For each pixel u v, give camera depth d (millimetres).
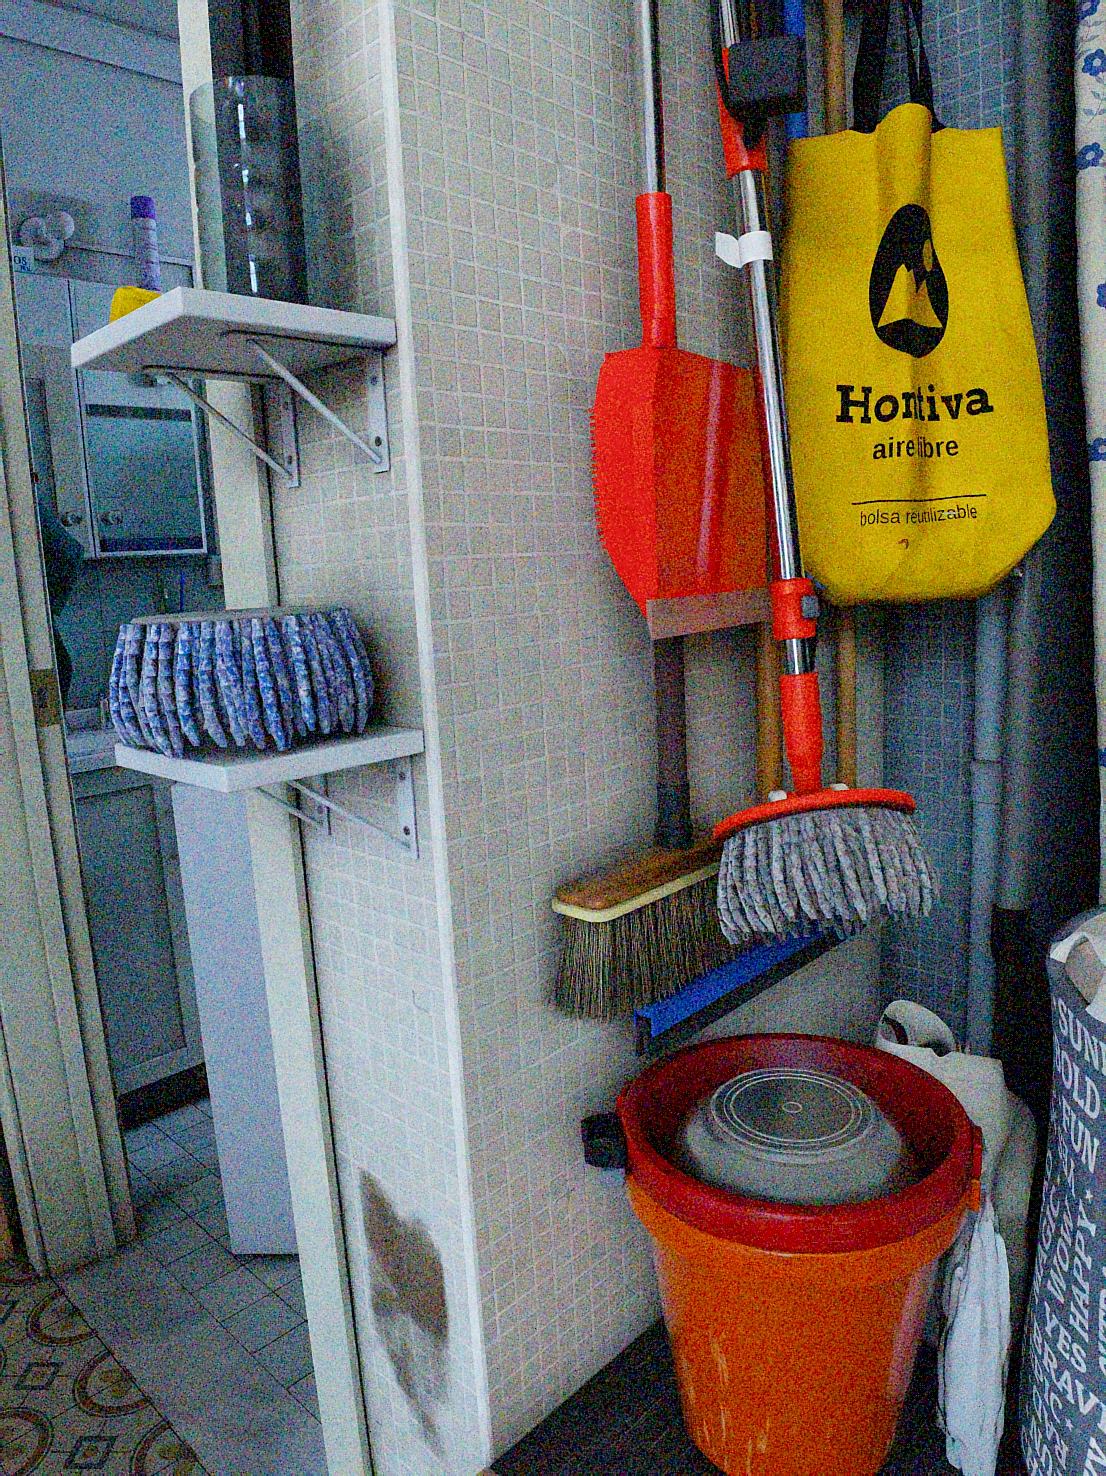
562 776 779
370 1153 827
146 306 561
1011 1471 745
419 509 658
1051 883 1189
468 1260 753
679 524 726
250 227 594
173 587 2529
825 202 874
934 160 873
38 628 1566
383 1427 898
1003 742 1030
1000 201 872
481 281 678
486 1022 741
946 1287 763
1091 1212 628
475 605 699
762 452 788
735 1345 708
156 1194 1899
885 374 866
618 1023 856
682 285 836
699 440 743
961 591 897
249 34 582
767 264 768
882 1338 696
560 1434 811
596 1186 853
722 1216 669
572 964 774
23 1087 1601
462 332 670
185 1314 1571
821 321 874
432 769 687
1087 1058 631
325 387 703
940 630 1107
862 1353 693
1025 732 954
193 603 2572
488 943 736
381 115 619
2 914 1560
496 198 681
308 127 672
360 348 640
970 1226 756
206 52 719
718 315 876
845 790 734
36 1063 1614
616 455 697
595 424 704
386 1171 814
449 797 697
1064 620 1143
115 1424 1350
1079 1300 646
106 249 2318
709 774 922
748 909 749
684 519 732
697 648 893
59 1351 1491
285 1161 1661
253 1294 1615
